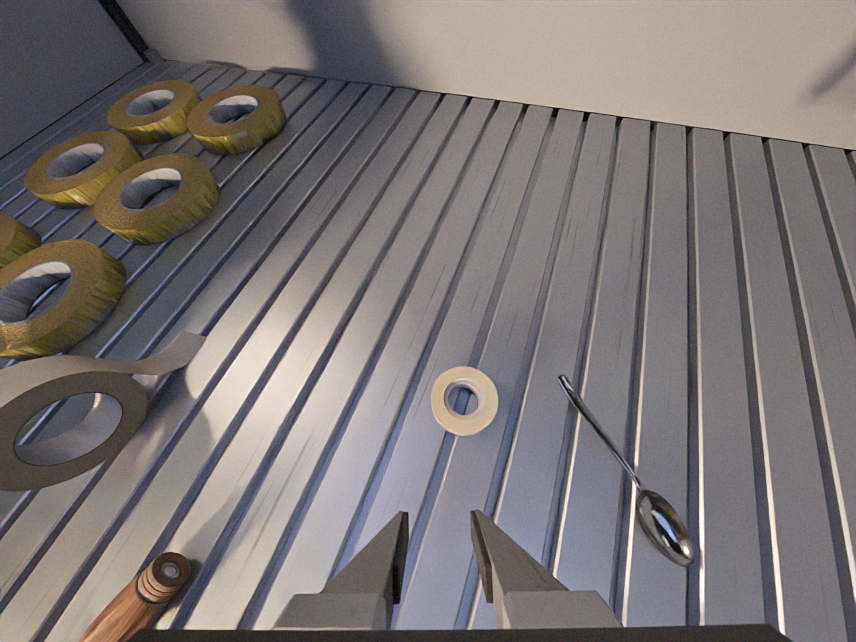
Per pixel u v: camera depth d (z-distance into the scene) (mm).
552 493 207
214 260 329
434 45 405
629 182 340
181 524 214
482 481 213
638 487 194
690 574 189
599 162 359
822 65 296
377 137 413
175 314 301
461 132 405
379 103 455
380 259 325
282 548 211
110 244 352
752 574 180
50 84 485
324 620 57
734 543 187
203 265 326
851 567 179
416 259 310
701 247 292
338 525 207
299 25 444
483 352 259
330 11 414
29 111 474
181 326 292
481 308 278
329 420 241
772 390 228
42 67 472
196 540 209
